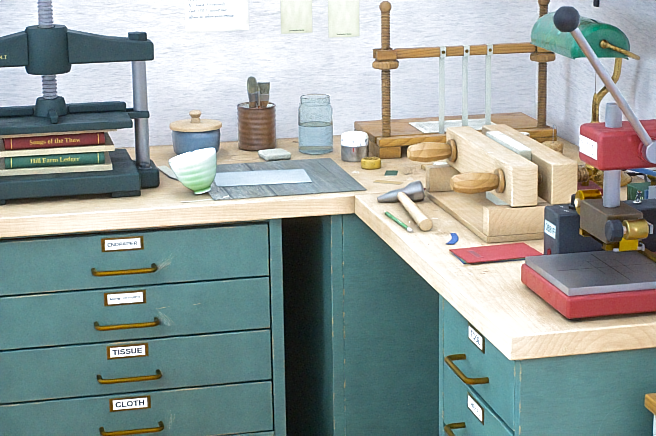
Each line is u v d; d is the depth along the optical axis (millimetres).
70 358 3223
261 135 3697
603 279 2441
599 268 2501
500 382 2471
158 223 3179
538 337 2360
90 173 3255
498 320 2420
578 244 2622
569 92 3752
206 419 3318
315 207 3244
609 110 2440
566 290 2405
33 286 3172
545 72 3660
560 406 2405
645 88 3329
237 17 3769
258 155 3637
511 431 2448
